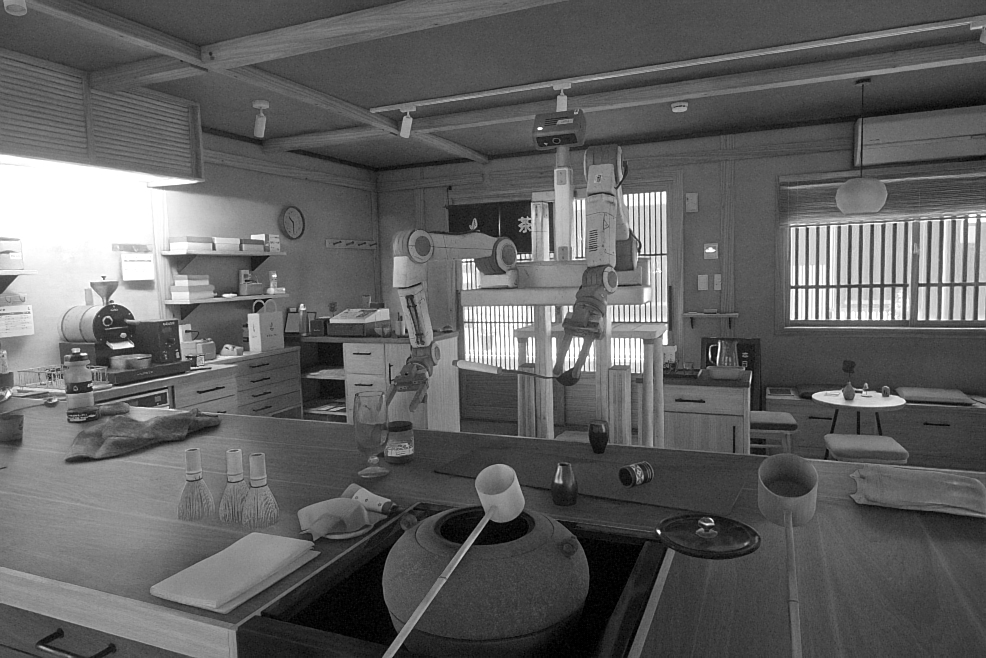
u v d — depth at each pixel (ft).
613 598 3.195
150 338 11.170
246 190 15.070
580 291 4.725
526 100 12.560
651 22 8.748
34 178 10.745
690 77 11.363
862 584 2.646
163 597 2.701
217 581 2.765
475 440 5.099
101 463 4.775
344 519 3.244
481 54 9.824
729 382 10.075
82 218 11.496
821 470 4.106
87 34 8.557
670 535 2.743
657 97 11.779
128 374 10.350
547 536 2.693
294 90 10.930
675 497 3.676
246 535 3.349
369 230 19.671
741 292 16.121
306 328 15.604
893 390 15.015
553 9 8.210
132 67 9.679
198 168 12.089
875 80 11.915
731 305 16.219
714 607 2.504
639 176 16.823
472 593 2.405
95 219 11.716
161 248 12.958
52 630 3.103
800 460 2.814
